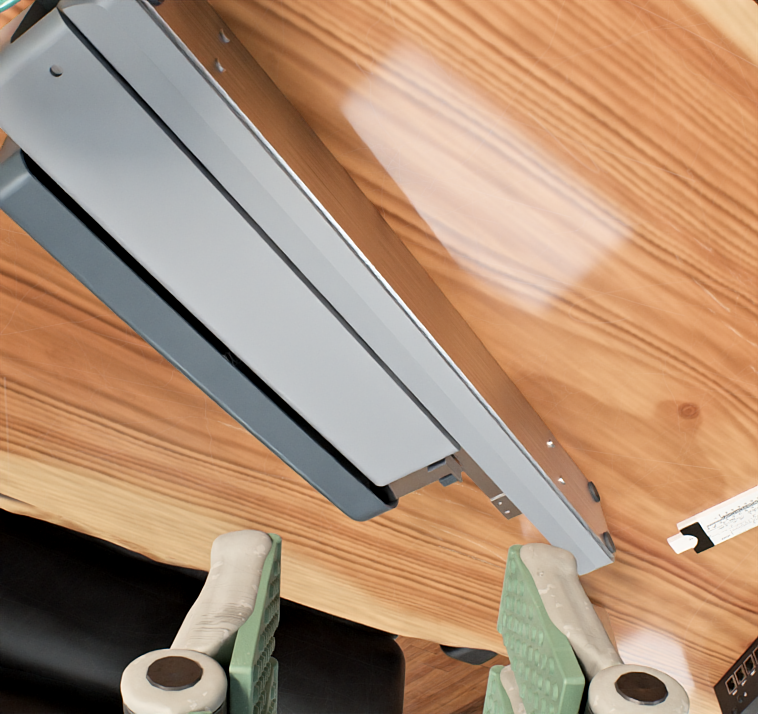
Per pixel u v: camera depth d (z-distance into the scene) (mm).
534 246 444
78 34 296
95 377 479
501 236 438
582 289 465
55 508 553
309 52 366
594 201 428
